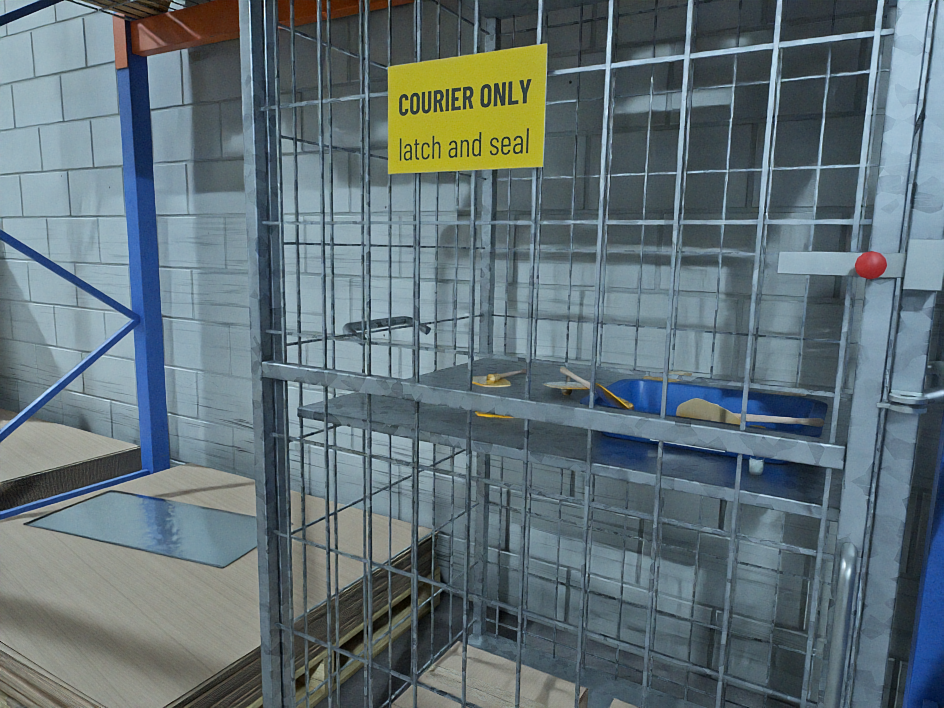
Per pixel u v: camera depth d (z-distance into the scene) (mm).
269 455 961
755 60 1508
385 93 779
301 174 2240
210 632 1494
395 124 763
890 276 537
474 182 731
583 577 726
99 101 2746
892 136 529
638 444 835
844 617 555
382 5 1866
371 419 855
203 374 2633
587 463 706
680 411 794
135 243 2505
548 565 1953
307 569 1794
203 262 2549
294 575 1760
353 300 2196
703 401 762
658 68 1617
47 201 3036
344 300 2215
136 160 2450
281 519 993
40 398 2270
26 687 1383
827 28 1431
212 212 2485
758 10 1493
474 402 760
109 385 2973
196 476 2492
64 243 3010
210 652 1420
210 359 2602
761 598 1657
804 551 612
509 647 1571
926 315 553
